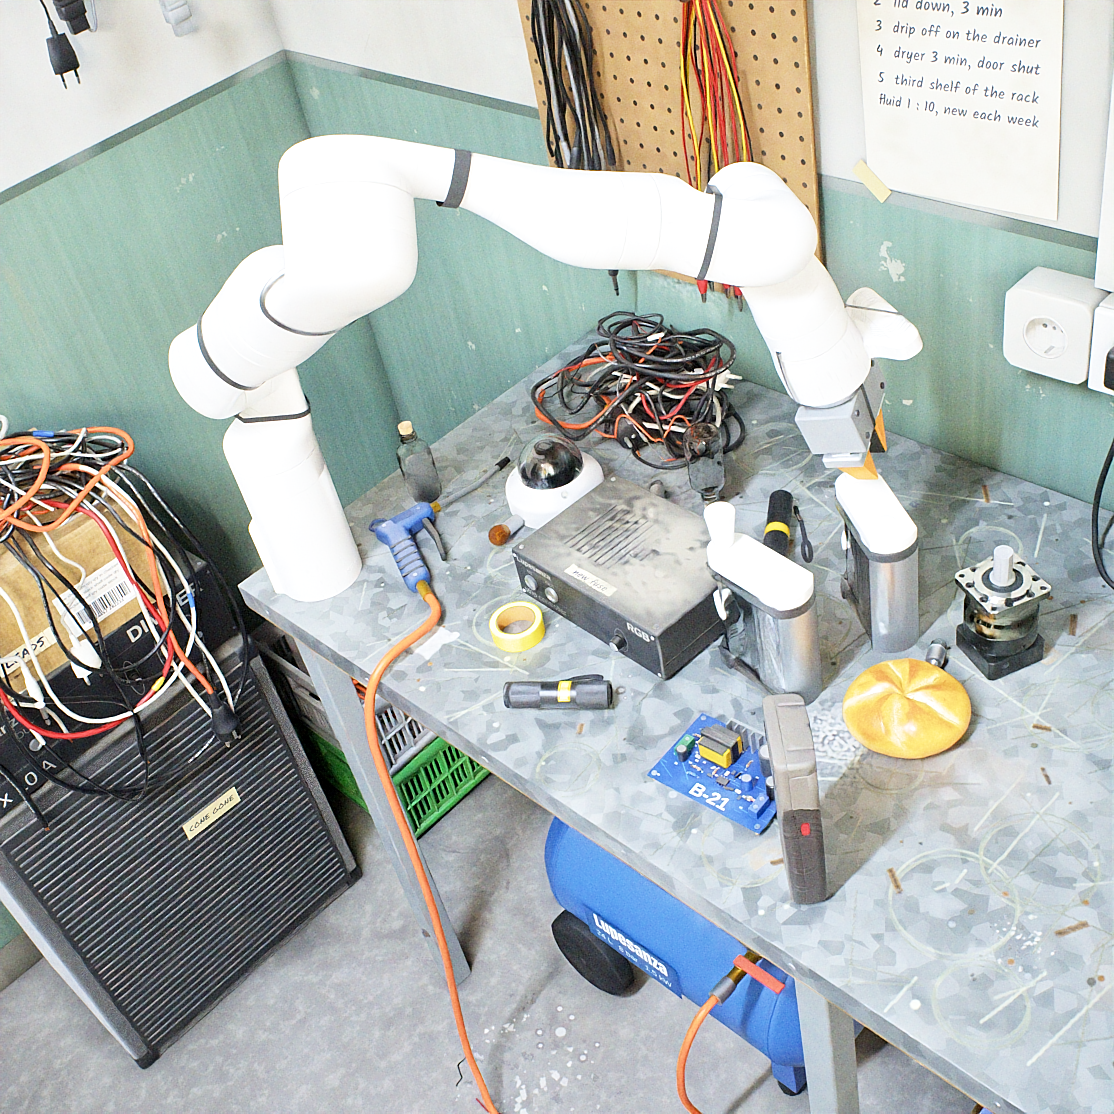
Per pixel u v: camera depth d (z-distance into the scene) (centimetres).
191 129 188.7
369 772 173.1
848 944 105.4
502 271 188.0
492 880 219.3
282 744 199.4
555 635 137.0
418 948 212.2
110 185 183.3
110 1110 200.7
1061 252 122.9
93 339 189.8
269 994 210.8
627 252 98.5
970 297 133.2
